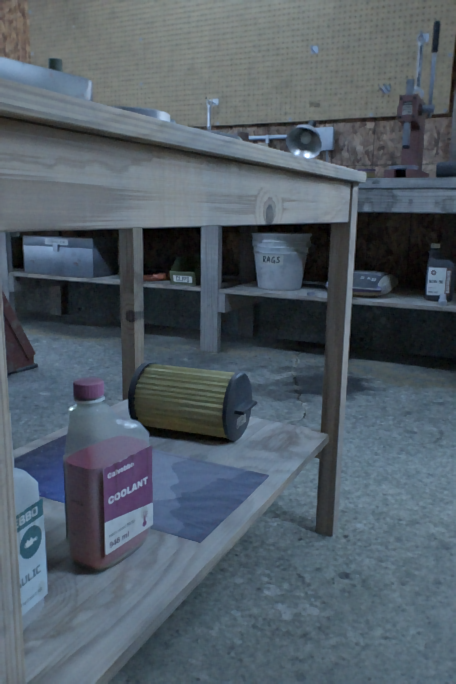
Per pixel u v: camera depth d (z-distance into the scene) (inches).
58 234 143.34
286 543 47.42
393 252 115.51
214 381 44.44
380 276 100.86
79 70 138.73
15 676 17.10
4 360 15.45
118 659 23.31
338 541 47.83
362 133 114.10
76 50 138.00
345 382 46.77
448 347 109.68
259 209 29.06
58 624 25.01
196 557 29.99
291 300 121.66
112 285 140.92
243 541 47.60
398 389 89.63
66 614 25.63
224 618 38.57
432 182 87.51
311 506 53.46
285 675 33.92
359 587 42.00
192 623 38.06
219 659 35.04
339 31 111.69
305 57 115.30
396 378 95.63
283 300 122.44
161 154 21.08
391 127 111.59
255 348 115.07
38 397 83.07
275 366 101.86
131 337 53.87
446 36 104.89
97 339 120.78
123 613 25.75
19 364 95.49
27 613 24.21
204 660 34.95
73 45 138.12
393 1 106.73
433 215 111.10
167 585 27.72
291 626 37.93
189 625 37.87
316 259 122.59
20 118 15.14
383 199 91.24
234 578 42.79
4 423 15.68
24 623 24.10
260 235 106.24
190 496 36.31
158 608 26.11
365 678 33.80
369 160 114.42
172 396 44.82
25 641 24.01
